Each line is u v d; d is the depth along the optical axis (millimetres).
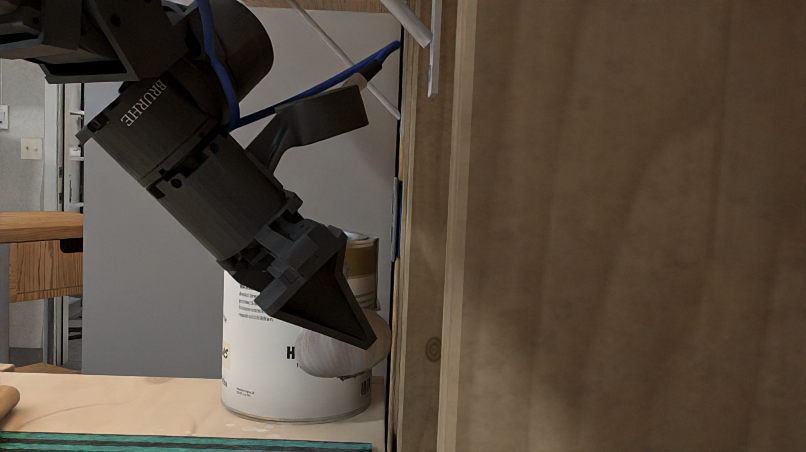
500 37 239
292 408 749
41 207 3946
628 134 243
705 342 249
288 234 413
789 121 244
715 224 246
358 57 1073
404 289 665
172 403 802
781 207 246
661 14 240
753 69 243
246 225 413
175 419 753
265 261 443
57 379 871
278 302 387
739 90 243
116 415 757
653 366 249
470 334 246
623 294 247
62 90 3945
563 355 248
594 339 248
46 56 367
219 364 1101
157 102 388
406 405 663
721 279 248
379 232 1093
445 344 267
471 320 246
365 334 446
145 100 385
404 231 766
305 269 370
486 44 239
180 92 401
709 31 241
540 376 248
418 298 656
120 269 1086
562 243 245
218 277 1091
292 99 488
